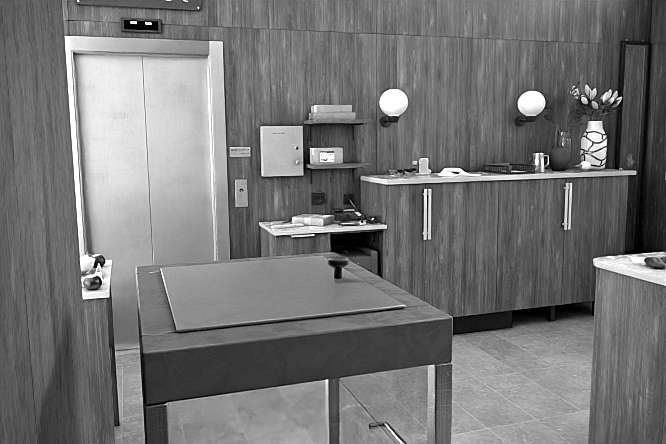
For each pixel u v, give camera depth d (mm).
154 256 4460
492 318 4826
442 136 4964
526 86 5153
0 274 435
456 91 4953
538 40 5133
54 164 797
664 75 5368
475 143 5068
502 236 4677
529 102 4918
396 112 4574
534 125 5226
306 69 4541
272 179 4565
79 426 923
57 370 710
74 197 1062
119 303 4424
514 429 3212
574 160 5402
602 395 2695
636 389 2508
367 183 4647
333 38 4576
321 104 4611
